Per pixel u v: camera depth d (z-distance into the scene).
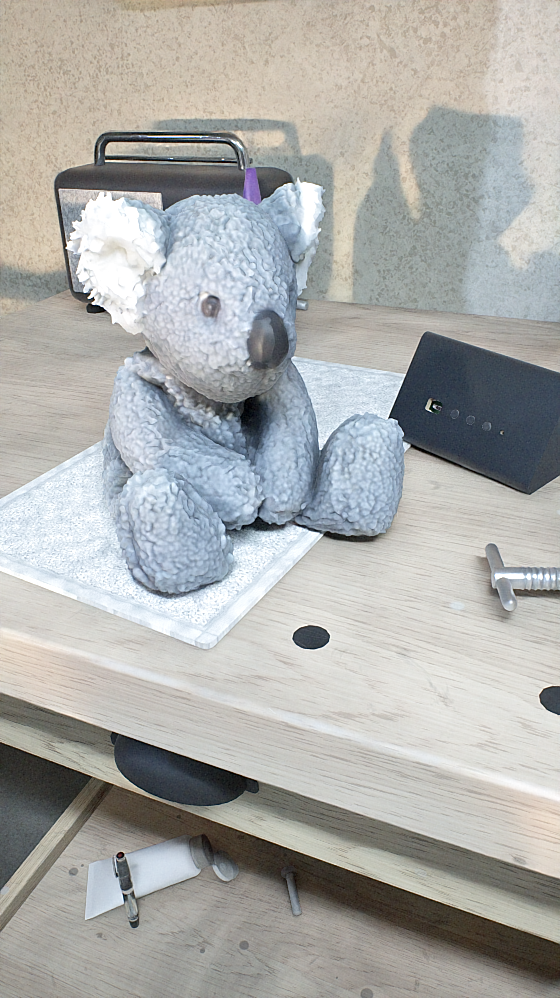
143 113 0.917
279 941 0.916
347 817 0.458
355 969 0.884
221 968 0.890
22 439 0.621
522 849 0.334
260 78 0.845
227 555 0.432
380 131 0.820
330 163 0.856
